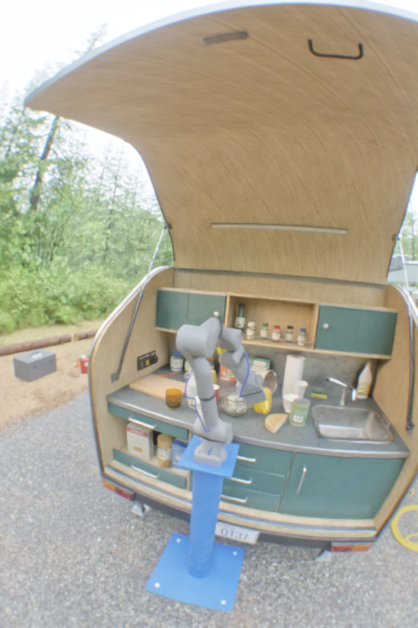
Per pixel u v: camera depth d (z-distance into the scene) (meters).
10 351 3.344
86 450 1.657
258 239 1.372
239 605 0.537
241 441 0.862
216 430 0.642
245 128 0.852
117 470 1.033
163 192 1.279
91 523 0.950
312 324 1.304
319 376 1.387
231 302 1.413
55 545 0.692
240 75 0.489
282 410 1.097
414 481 0.562
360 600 0.417
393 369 1.011
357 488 0.718
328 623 0.336
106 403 1.080
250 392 0.801
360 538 0.620
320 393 1.237
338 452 0.742
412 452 0.631
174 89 0.562
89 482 1.304
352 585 0.536
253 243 1.399
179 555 0.846
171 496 0.917
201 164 1.088
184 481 0.969
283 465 0.819
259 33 0.304
